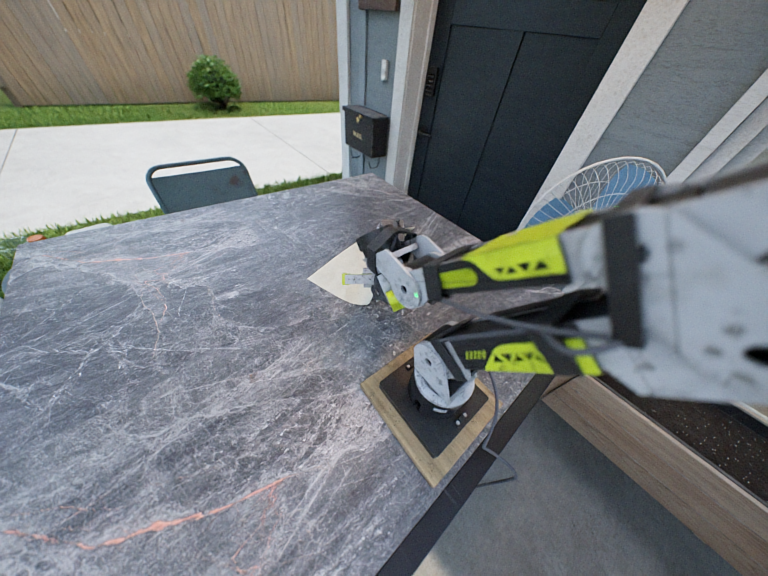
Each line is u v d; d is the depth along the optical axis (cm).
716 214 9.8
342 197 94.3
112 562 27.5
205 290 55.8
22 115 346.2
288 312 54.1
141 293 53.3
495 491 106.1
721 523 68.5
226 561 28.5
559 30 88.6
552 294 68.1
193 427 37.3
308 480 34.4
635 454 79.3
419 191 174.7
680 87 66.7
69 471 32.3
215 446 36.0
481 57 111.4
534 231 18.3
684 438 74.2
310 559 29.3
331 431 39.0
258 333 49.7
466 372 27.8
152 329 47.7
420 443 37.6
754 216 9.1
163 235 67.4
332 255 69.4
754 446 74.7
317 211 85.1
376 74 143.1
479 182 137.4
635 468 81.3
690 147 69.6
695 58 63.1
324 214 84.2
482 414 41.6
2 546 27.3
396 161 159.3
